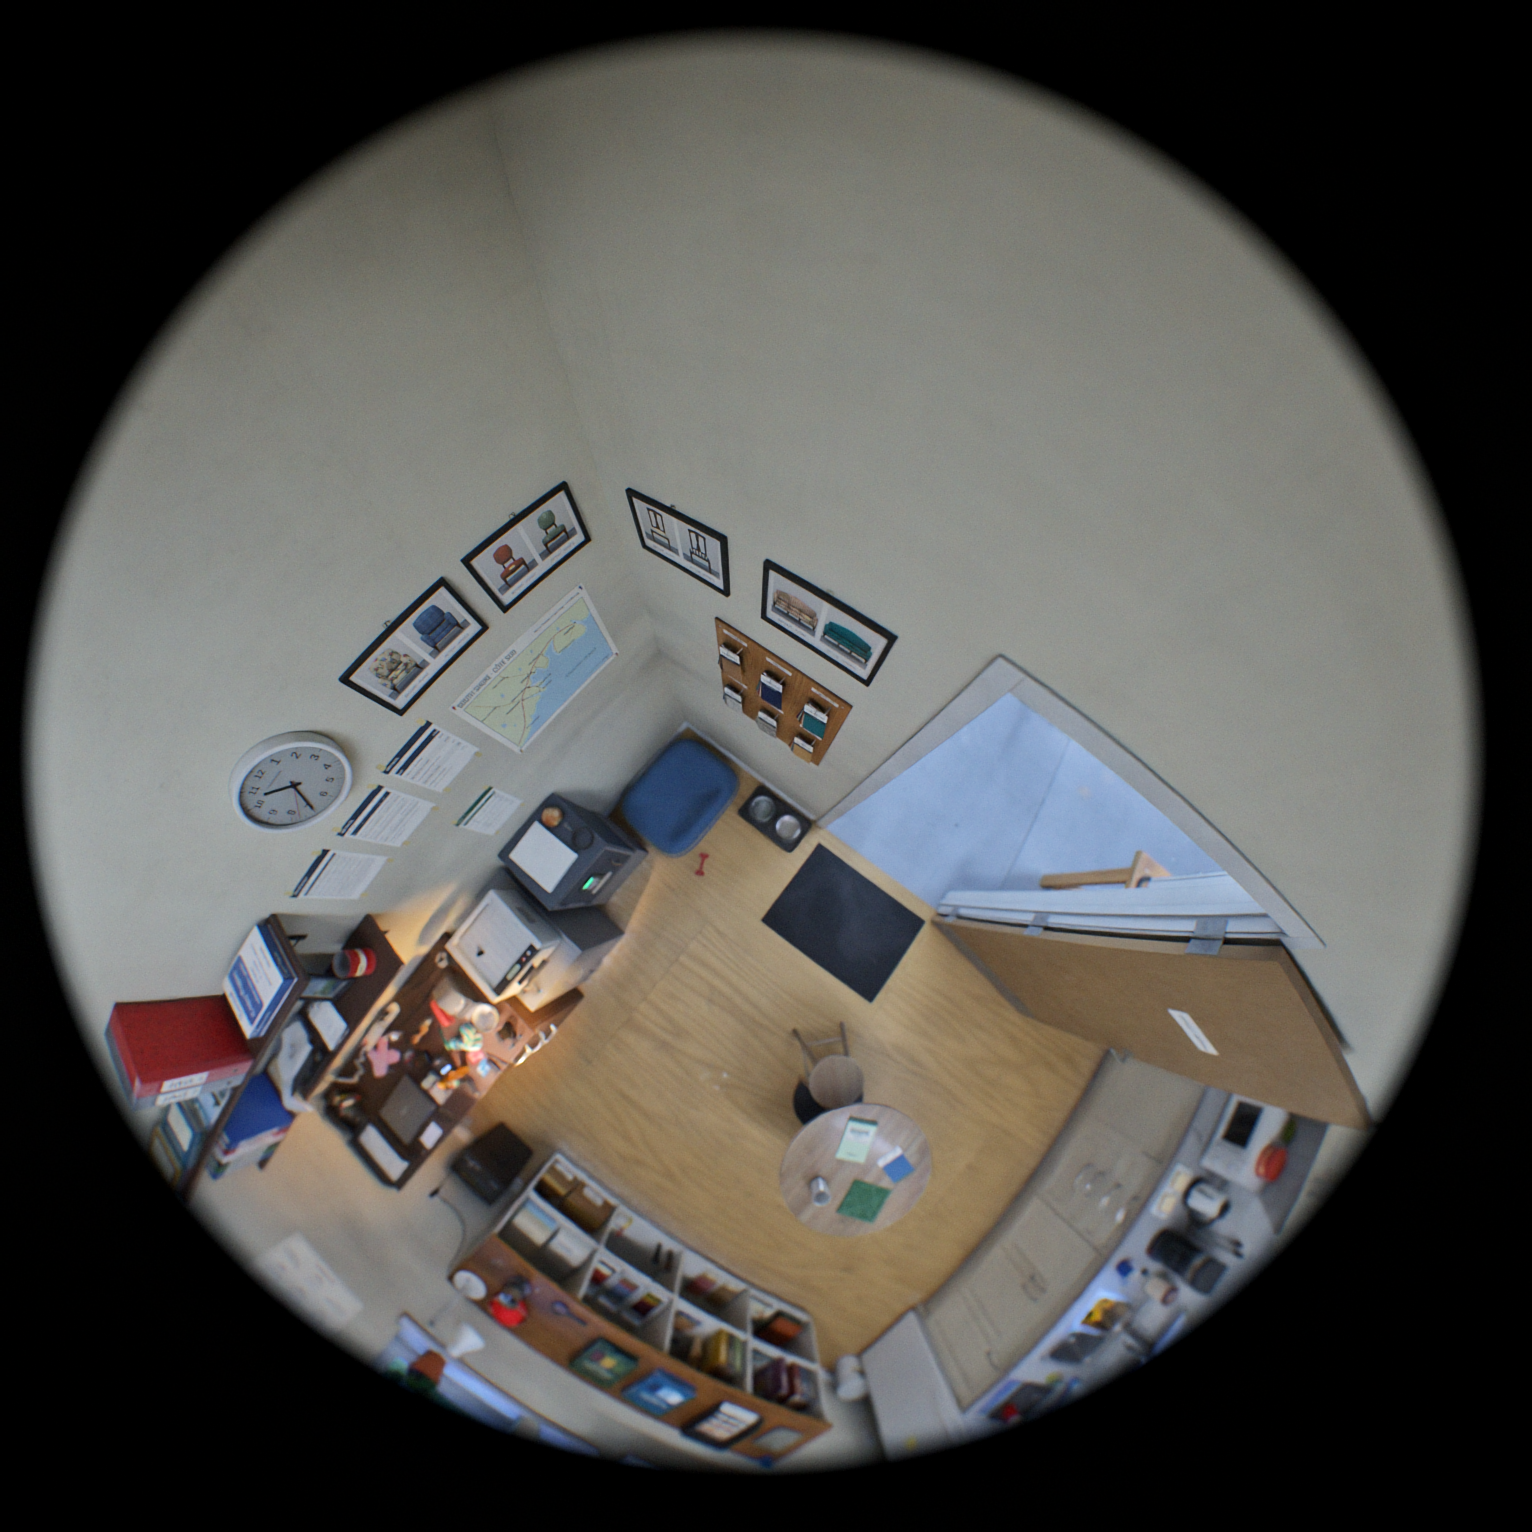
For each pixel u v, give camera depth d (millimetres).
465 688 1100
